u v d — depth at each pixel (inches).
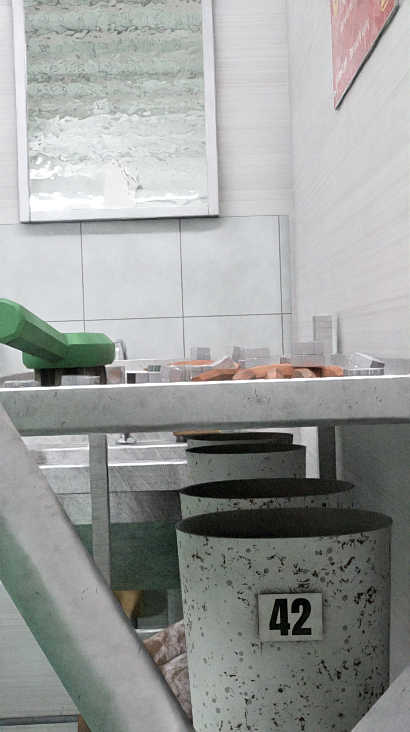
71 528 13.52
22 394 19.47
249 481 35.13
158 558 67.27
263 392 19.51
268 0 78.05
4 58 77.93
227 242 78.27
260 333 78.43
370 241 44.61
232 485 35.04
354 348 50.21
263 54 78.13
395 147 38.41
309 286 69.01
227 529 28.54
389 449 41.79
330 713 24.68
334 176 55.10
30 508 13.09
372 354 45.10
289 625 24.36
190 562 25.50
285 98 78.21
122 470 63.60
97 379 25.78
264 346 78.46
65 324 78.26
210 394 19.50
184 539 25.68
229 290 78.34
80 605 13.08
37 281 78.17
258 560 24.47
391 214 39.67
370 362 30.98
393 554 41.62
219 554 24.77
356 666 24.84
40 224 78.09
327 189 58.13
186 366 35.41
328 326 54.76
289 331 78.45
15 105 78.01
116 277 78.23
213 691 25.24
